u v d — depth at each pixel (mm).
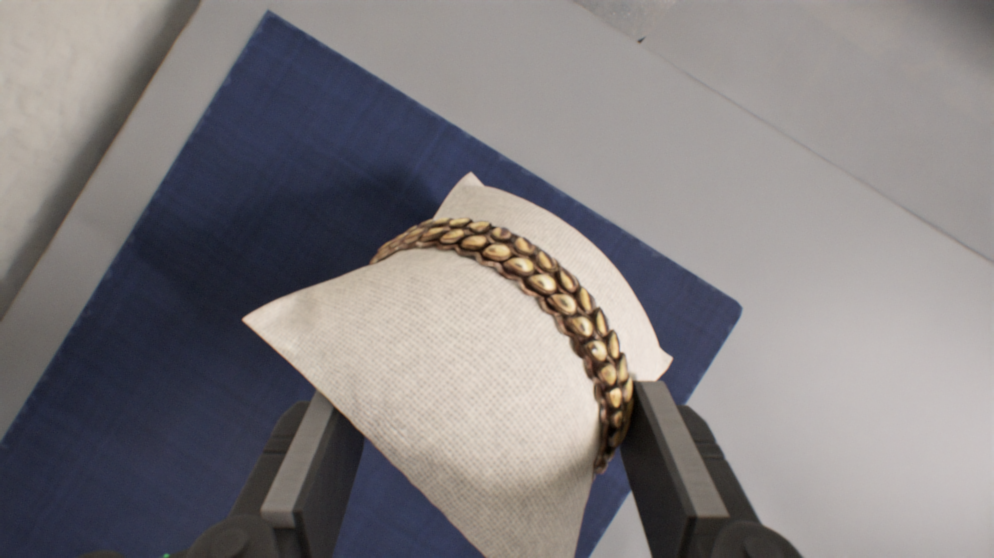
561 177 179
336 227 178
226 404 179
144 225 179
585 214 178
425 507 178
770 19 471
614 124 179
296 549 84
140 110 180
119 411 179
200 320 179
